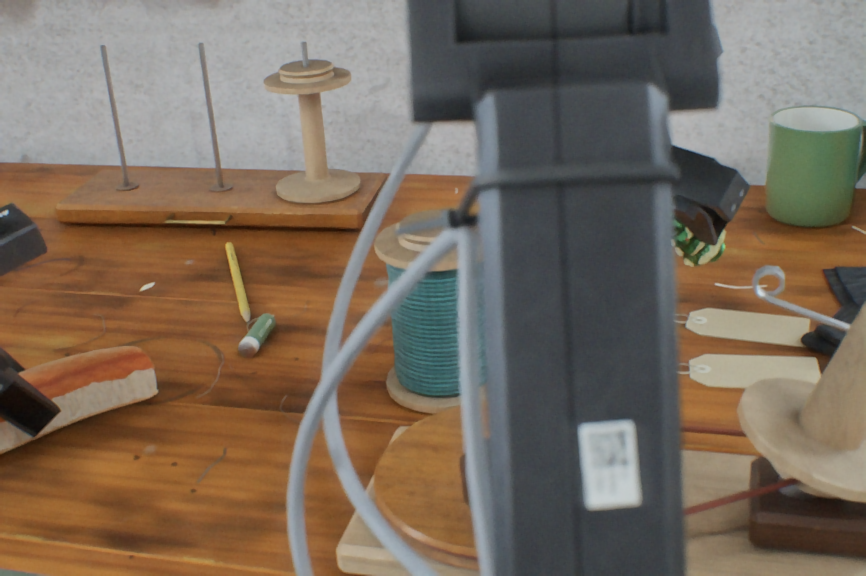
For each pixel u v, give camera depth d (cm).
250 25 122.5
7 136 136.1
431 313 75.4
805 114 106.4
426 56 33.4
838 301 89.9
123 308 96.2
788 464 55.9
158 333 91.6
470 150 122.4
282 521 68.0
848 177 101.5
